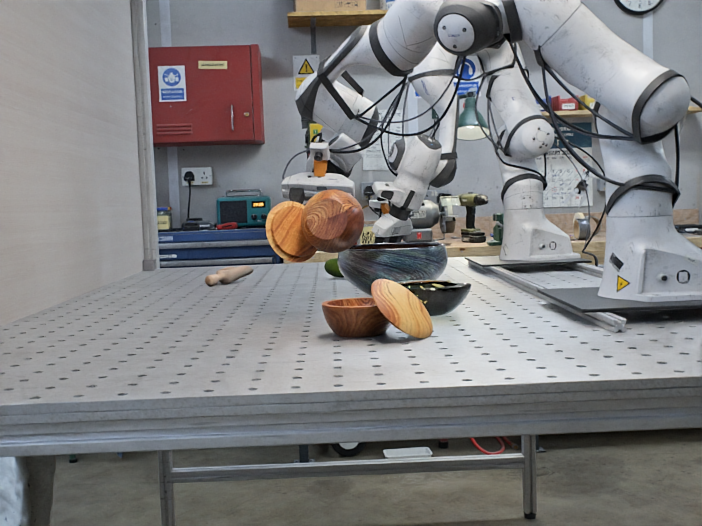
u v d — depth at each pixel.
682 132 4.271
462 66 1.556
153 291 2.099
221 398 0.948
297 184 1.700
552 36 1.405
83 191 2.124
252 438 0.963
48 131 1.875
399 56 1.581
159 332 1.437
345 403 0.953
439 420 0.976
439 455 3.617
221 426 0.962
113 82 2.464
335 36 4.138
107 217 2.342
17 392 1.001
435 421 0.976
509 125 2.275
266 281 2.248
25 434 0.956
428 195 4.175
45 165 1.847
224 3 4.096
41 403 0.943
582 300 1.443
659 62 4.238
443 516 2.933
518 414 0.970
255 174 4.166
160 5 4.079
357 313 1.278
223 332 1.402
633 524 2.804
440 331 1.333
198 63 3.854
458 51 1.455
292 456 3.676
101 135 2.312
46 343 1.354
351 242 1.557
